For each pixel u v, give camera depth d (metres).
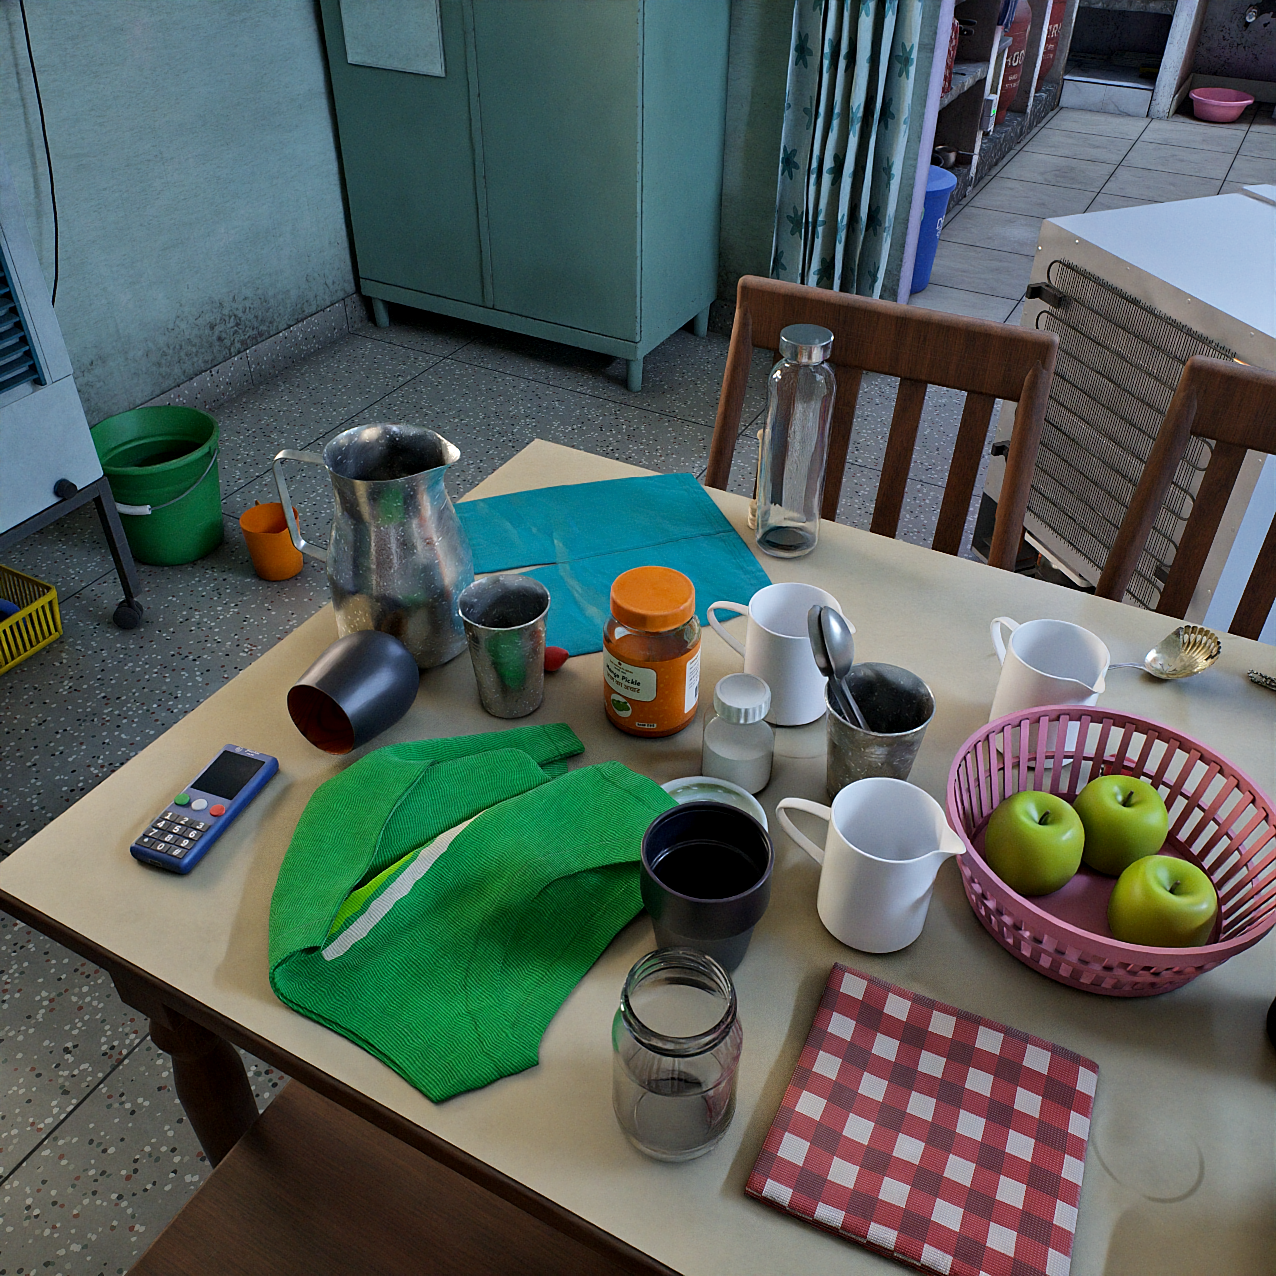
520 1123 0.694
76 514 2.599
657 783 0.916
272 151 2.929
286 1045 0.733
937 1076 0.712
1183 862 0.776
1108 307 1.908
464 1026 0.741
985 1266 0.622
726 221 3.195
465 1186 0.976
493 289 3.100
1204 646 1.017
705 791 0.888
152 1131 1.470
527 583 0.956
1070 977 0.763
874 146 2.887
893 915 0.761
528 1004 0.756
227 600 2.351
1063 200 4.353
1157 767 0.934
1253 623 1.317
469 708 0.983
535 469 1.296
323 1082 0.720
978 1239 0.634
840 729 0.838
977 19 4.025
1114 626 1.079
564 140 2.759
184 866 0.833
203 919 0.809
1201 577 1.879
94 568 2.436
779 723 0.962
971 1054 0.723
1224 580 1.850
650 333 3.022
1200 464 1.830
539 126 2.770
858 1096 0.701
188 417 2.463
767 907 0.821
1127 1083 0.717
